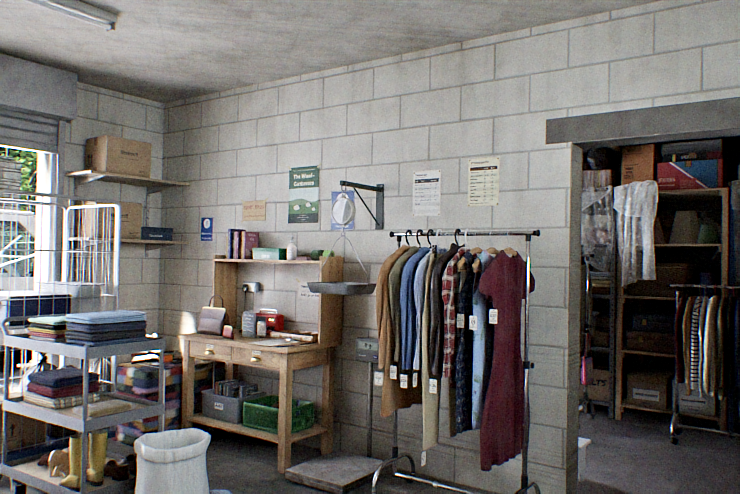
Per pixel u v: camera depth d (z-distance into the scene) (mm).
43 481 3282
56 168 4852
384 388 3449
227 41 3999
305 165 4653
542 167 3606
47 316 3808
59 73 4619
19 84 4388
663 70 3245
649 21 3291
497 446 3126
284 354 4011
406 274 3398
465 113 3899
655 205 6233
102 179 5046
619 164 6442
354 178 4387
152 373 4452
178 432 3365
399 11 3465
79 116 5011
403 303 3361
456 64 3944
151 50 4203
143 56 4332
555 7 3370
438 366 3270
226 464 4145
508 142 3729
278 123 4822
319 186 4569
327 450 4341
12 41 4078
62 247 4904
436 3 3348
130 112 5381
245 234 4741
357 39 3917
